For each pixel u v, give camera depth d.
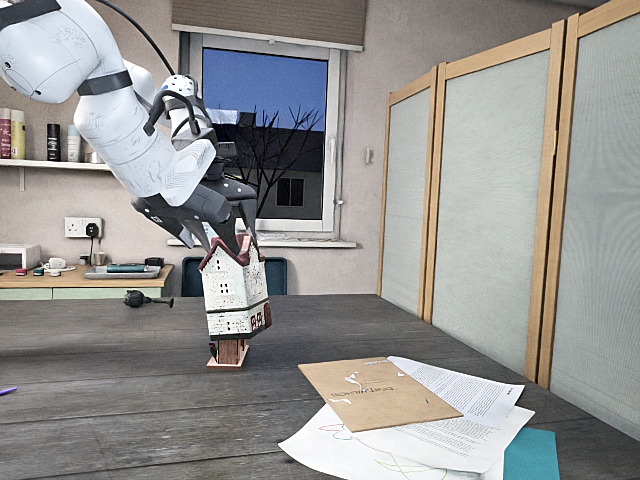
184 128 0.819
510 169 1.269
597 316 1.015
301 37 2.206
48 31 0.393
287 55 2.351
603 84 1.010
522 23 2.473
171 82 0.837
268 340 1.163
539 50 1.177
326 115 2.428
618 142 0.970
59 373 0.905
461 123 1.433
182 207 0.565
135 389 0.845
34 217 2.029
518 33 2.474
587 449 0.695
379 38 2.304
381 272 1.997
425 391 0.875
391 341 1.194
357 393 0.856
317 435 0.705
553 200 1.141
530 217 1.213
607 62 1.001
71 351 1.030
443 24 2.373
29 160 1.872
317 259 2.340
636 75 0.932
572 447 0.700
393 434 0.714
